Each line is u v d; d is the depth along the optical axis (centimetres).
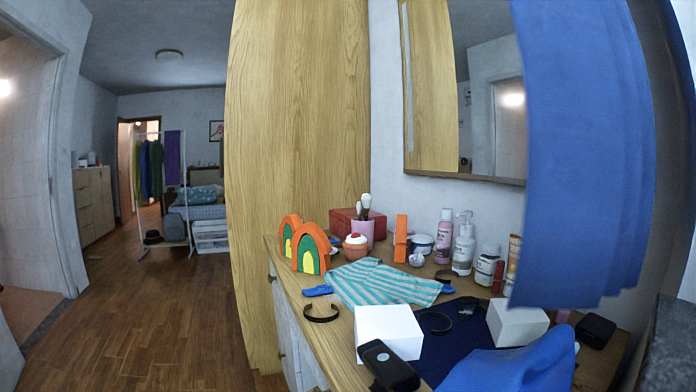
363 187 115.8
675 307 7.1
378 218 88.8
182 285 197.7
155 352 109.1
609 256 8.6
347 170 111.9
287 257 73.9
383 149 105.7
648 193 8.3
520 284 10.0
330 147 107.8
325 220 111.3
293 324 60.7
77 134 254.0
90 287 156.7
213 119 479.7
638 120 7.6
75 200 218.0
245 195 97.6
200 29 228.1
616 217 8.3
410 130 83.0
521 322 30.2
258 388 100.2
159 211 524.7
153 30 199.7
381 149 107.2
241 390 97.1
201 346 124.9
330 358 33.1
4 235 92.8
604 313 28.6
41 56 92.4
